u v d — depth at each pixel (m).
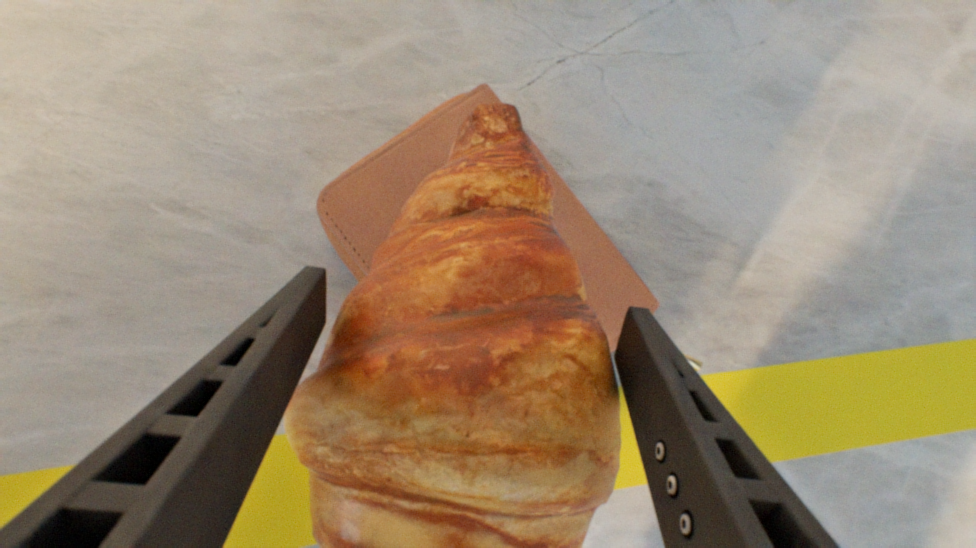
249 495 0.199
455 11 0.247
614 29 0.260
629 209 0.245
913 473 0.248
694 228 0.250
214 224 0.213
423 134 0.211
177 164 0.215
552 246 0.112
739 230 0.253
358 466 0.097
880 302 0.260
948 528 0.246
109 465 0.060
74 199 0.206
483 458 0.092
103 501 0.056
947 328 0.264
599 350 0.104
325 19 0.235
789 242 0.257
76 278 0.202
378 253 0.120
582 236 0.215
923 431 0.252
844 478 0.242
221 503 0.071
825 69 0.277
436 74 0.240
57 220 0.204
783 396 0.243
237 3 0.230
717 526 0.067
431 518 0.097
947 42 0.294
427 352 0.095
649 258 0.243
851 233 0.264
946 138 0.283
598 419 0.100
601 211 0.243
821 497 0.238
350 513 0.100
